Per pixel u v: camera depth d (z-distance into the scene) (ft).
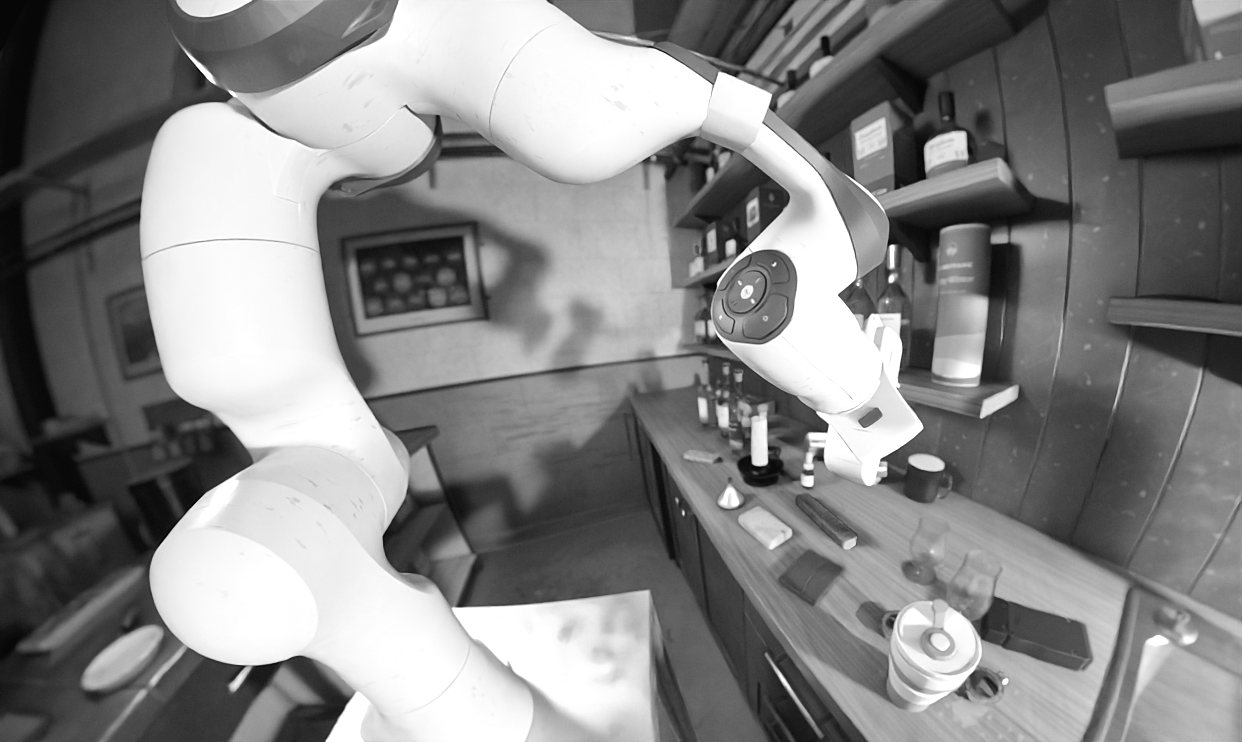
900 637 0.810
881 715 0.822
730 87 0.507
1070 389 1.361
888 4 1.264
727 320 0.620
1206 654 0.497
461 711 0.584
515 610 1.294
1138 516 1.044
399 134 0.432
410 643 0.510
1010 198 1.233
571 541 5.751
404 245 3.616
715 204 4.334
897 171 1.690
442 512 4.021
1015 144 1.293
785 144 0.597
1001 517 1.777
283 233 0.305
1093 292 1.167
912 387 1.717
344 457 0.492
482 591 4.267
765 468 2.539
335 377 0.469
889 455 2.717
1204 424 0.762
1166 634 0.672
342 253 3.101
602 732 0.799
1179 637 0.620
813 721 1.087
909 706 0.800
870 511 2.061
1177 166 0.650
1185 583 0.783
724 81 0.499
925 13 1.041
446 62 0.340
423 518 3.729
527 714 0.798
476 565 4.668
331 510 0.376
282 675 1.151
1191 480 0.814
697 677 3.186
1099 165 0.958
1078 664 0.729
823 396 0.776
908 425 0.742
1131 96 0.516
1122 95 0.540
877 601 1.333
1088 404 1.279
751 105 0.532
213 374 0.224
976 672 0.859
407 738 0.468
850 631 1.194
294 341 0.355
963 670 0.658
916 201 1.459
